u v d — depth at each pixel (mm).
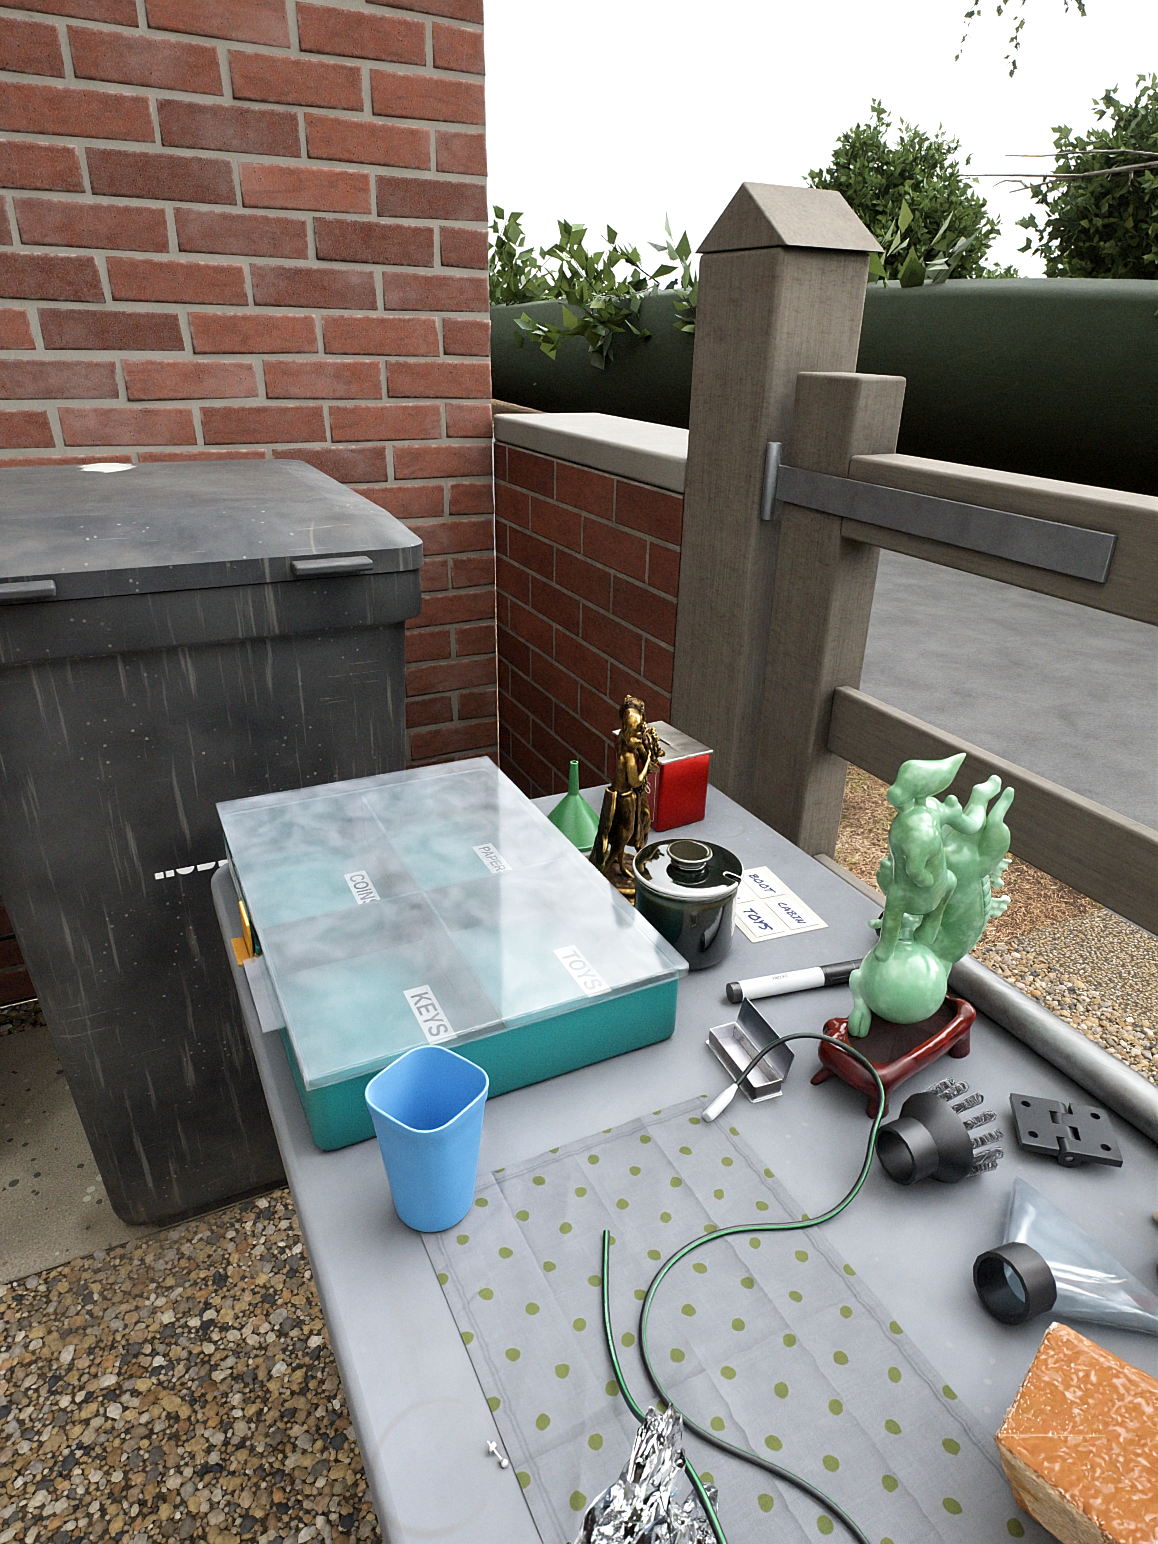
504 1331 545
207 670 1125
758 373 1149
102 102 1454
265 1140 1460
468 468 1927
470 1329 546
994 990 793
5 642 1004
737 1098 716
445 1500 467
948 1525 461
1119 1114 701
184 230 1562
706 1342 541
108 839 1156
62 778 1102
